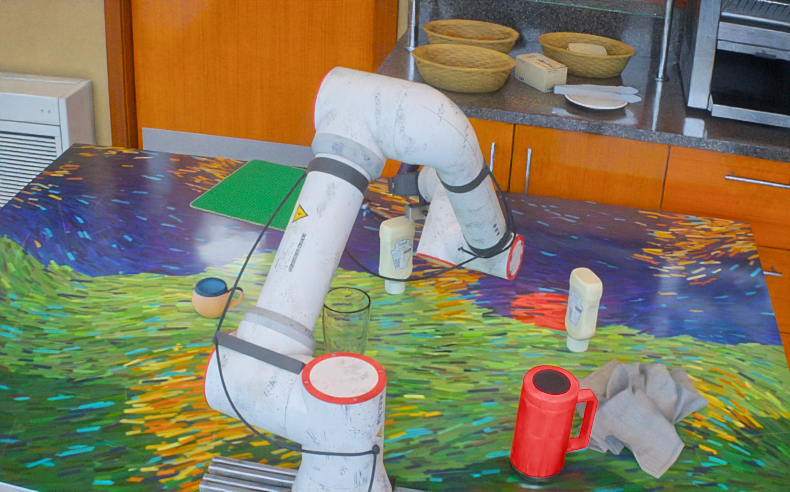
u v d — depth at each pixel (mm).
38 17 3523
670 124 2513
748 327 2013
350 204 1510
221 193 2465
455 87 2628
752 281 2182
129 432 1662
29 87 3516
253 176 2555
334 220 1493
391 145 1511
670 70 2907
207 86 3551
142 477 1565
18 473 1550
